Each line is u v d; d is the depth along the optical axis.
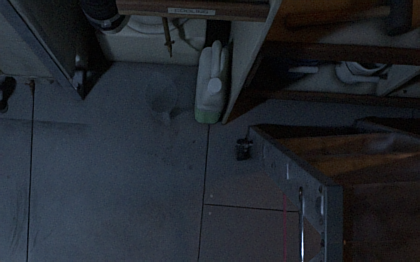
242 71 0.955
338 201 0.679
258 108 1.412
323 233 0.698
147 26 1.198
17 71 1.217
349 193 0.695
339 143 1.127
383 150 1.122
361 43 0.998
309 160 0.907
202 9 0.680
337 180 0.907
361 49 0.983
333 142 1.128
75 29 1.207
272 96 1.376
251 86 1.372
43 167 1.484
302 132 1.409
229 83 1.239
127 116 1.446
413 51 0.975
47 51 1.047
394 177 0.898
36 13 0.900
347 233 0.701
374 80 1.227
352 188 0.693
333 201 0.679
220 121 1.425
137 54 1.349
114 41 1.266
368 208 0.694
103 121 1.454
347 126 1.397
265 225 1.448
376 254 0.701
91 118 1.456
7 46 1.038
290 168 0.889
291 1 1.001
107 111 1.450
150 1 0.679
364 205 0.694
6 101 1.472
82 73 1.414
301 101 1.400
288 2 1.001
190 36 1.206
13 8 0.834
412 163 0.892
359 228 0.698
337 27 0.999
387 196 0.690
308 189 0.772
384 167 0.897
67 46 1.142
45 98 1.461
